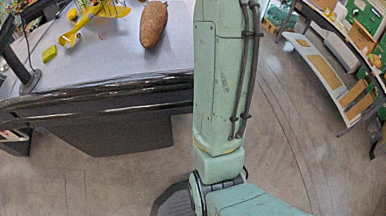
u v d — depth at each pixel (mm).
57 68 363
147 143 846
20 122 320
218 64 137
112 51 407
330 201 759
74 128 526
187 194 694
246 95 165
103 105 354
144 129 678
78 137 600
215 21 122
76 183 838
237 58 138
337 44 2017
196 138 204
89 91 291
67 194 767
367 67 691
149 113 435
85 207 746
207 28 136
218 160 191
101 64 375
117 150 849
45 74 348
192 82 329
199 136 204
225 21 115
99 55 397
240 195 148
